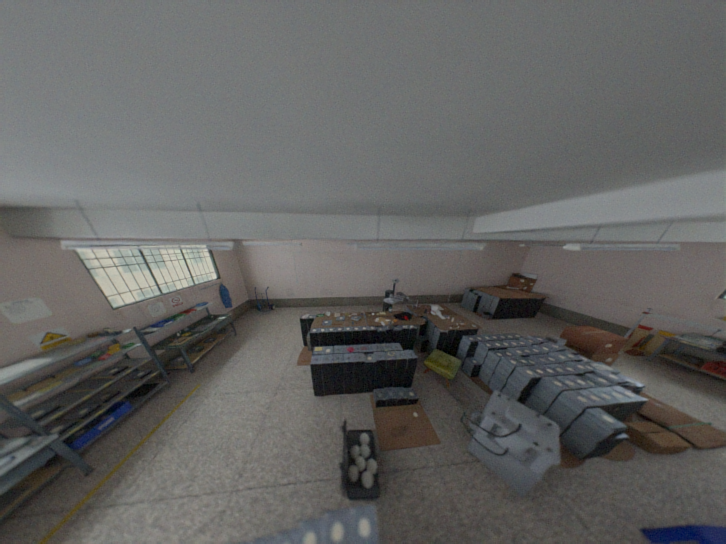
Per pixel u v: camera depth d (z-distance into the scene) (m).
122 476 1.476
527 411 1.484
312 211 1.479
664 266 3.094
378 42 0.231
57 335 1.670
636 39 0.226
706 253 2.737
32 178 0.737
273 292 5.099
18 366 1.374
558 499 1.356
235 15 0.205
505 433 1.396
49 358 1.480
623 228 1.933
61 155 0.539
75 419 1.612
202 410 2.059
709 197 0.638
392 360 2.100
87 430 1.684
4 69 0.270
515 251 5.273
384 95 0.314
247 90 0.305
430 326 3.046
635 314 3.411
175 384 2.434
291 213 1.566
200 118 0.375
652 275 3.216
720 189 0.620
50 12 0.203
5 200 1.136
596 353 2.531
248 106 0.341
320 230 1.647
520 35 0.223
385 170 0.638
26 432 1.497
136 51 0.244
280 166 0.609
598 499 1.357
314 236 1.665
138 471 1.509
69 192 0.944
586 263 4.076
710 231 2.055
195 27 0.216
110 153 0.525
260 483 1.438
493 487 1.421
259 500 1.343
